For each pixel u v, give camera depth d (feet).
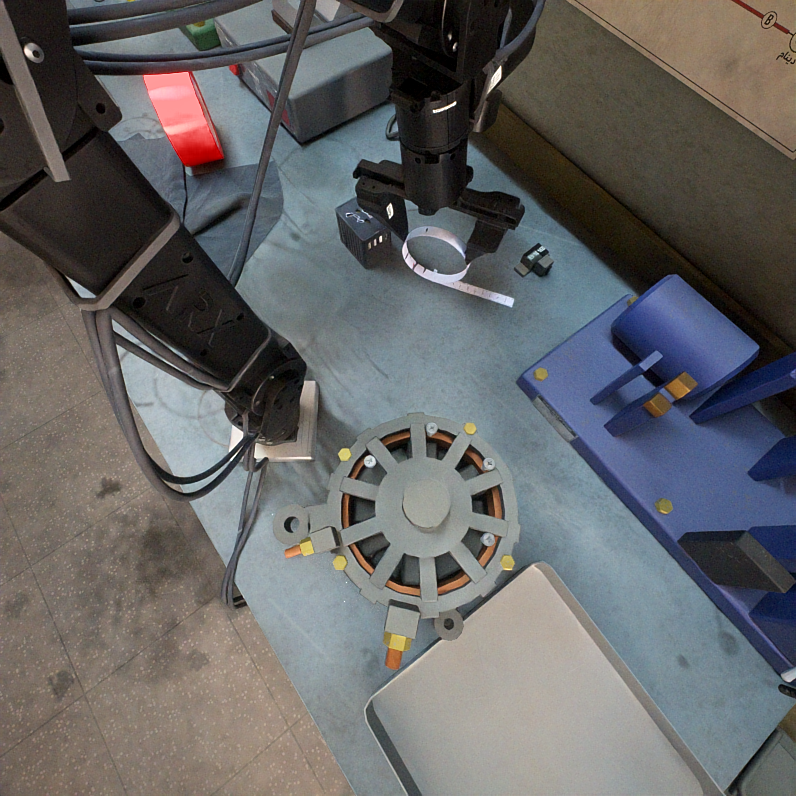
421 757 1.171
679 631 1.293
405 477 0.837
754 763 1.562
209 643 3.763
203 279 0.681
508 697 1.223
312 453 1.412
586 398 1.451
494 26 0.814
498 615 1.297
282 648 1.262
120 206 0.502
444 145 1.035
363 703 1.217
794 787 1.556
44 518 4.112
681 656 1.270
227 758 3.477
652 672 1.254
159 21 0.599
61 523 4.098
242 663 3.713
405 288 1.711
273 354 1.011
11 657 3.703
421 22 0.707
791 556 1.067
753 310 1.506
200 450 1.467
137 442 0.651
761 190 1.279
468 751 1.177
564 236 1.816
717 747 1.193
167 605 3.864
